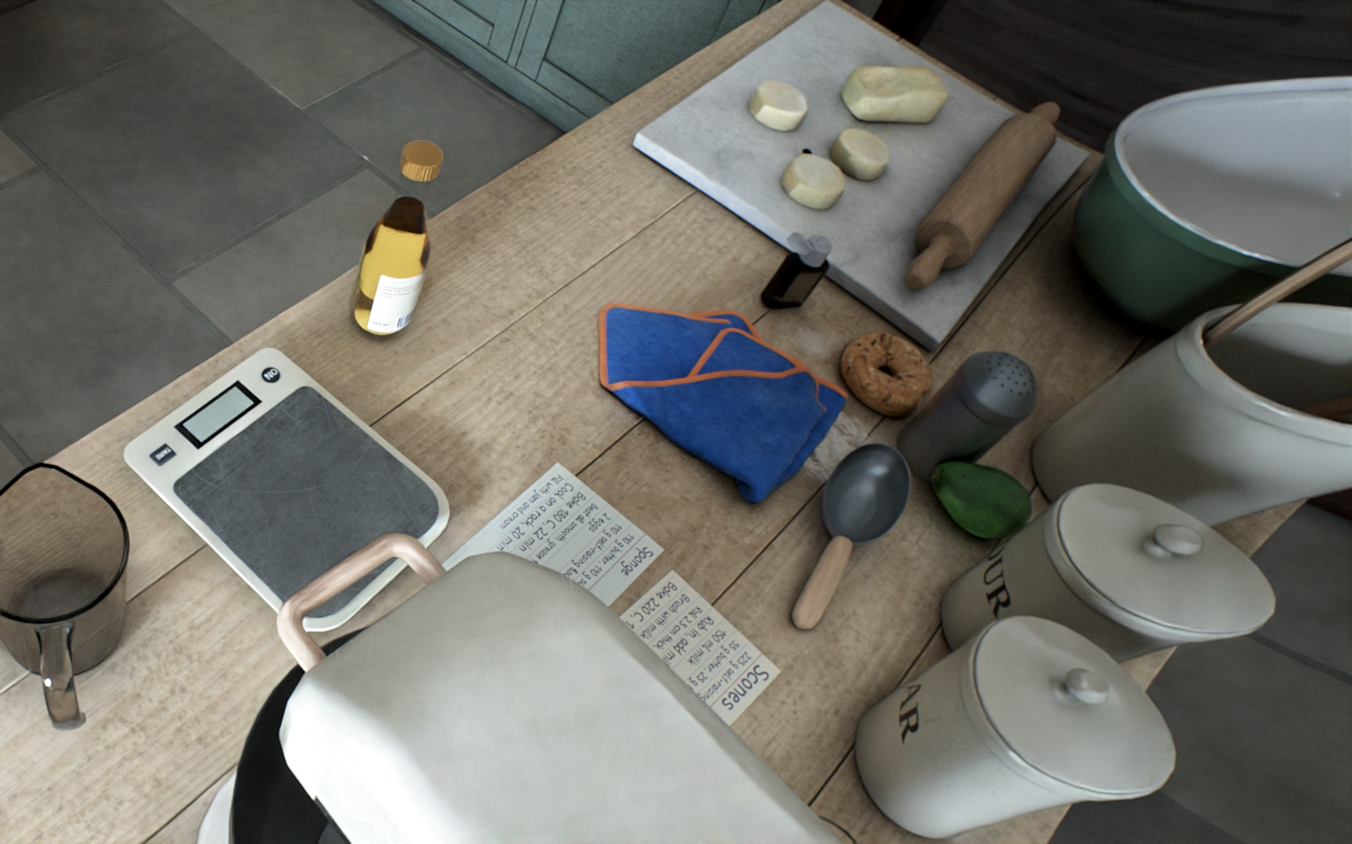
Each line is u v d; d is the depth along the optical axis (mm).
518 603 382
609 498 811
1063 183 1055
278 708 547
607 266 960
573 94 2301
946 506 801
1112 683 575
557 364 888
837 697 723
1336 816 1585
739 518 807
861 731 696
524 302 928
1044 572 652
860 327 935
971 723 577
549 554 779
